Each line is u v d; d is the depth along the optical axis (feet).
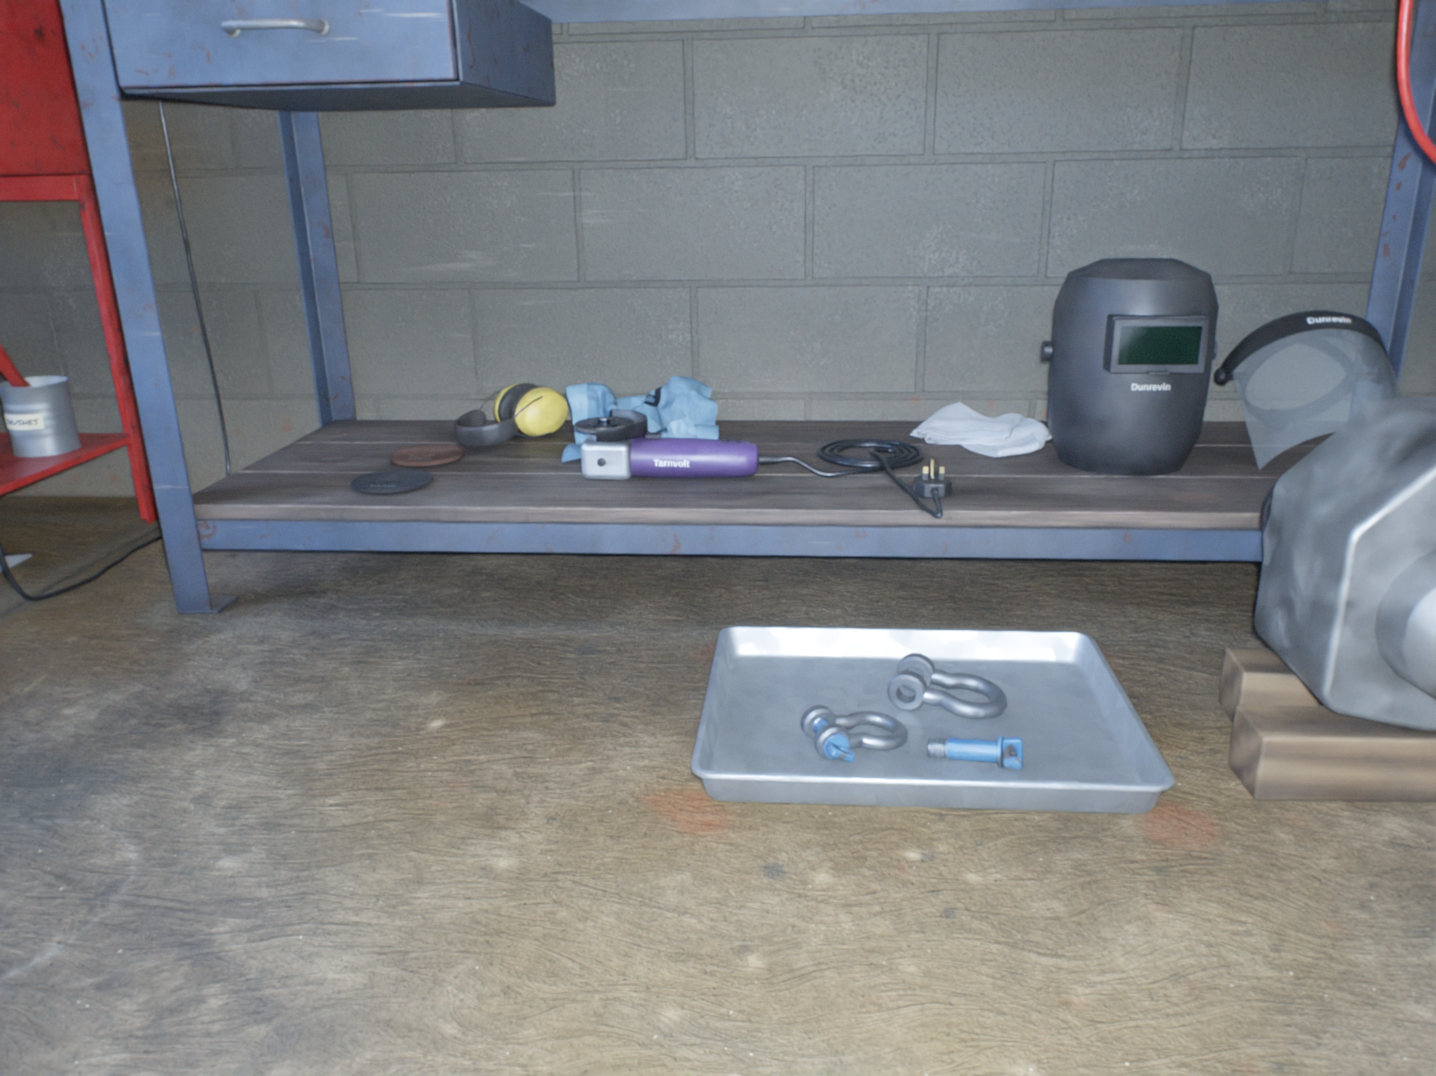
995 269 6.122
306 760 3.812
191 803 3.563
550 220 6.231
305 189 6.256
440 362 6.552
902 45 5.794
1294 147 5.801
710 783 3.481
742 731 3.930
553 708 4.151
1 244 6.538
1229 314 6.097
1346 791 3.441
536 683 4.356
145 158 6.306
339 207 6.304
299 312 6.524
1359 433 3.570
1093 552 4.678
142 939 2.930
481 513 4.877
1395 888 3.047
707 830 3.369
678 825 3.397
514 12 5.008
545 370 6.515
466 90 4.587
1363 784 3.431
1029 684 4.246
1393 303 5.978
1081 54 5.740
